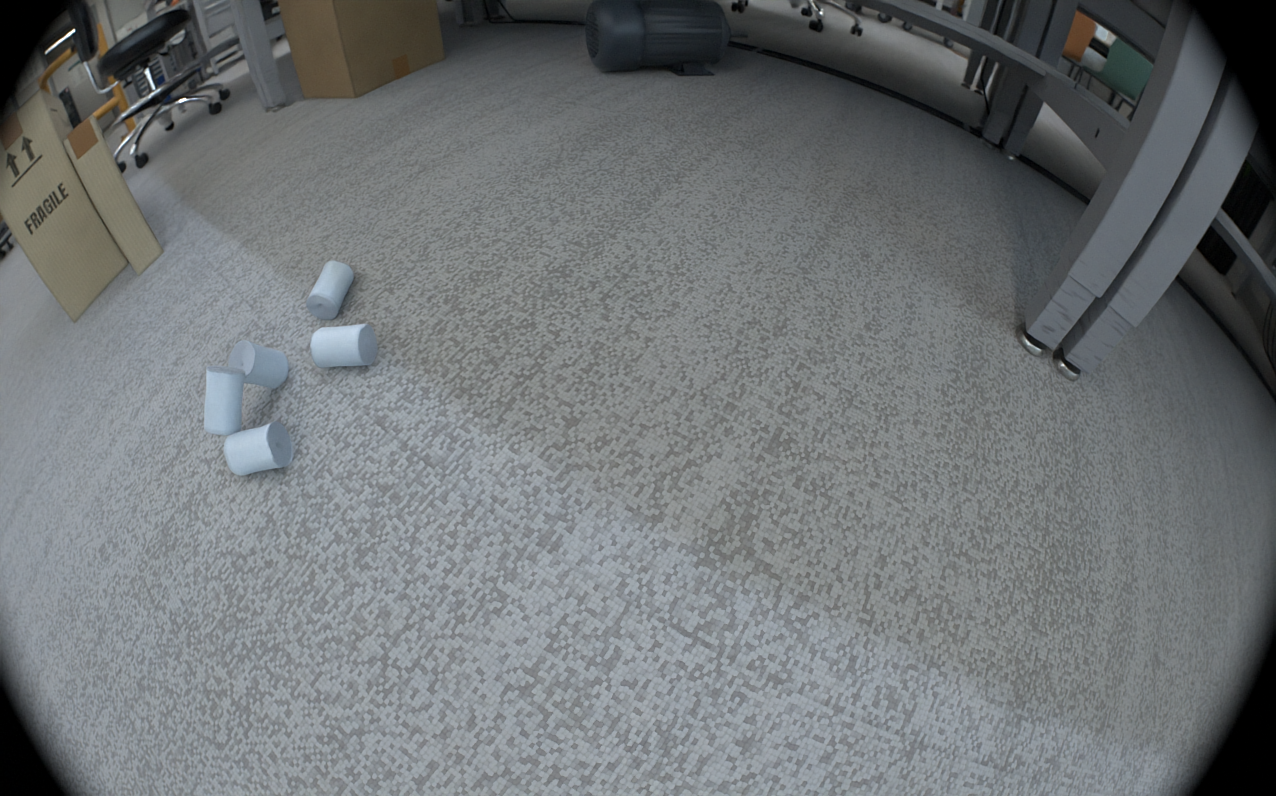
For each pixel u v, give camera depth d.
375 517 0.287
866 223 0.508
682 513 0.297
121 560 0.231
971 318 0.419
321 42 0.732
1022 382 0.370
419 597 0.258
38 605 0.166
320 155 0.643
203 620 0.223
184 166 0.778
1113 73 1.305
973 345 0.395
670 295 0.414
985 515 0.290
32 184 0.228
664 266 0.437
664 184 0.532
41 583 0.182
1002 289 0.457
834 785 0.192
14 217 0.213
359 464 0.309
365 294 0.415
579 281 0.423
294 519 0.280
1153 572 0.235
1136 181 0.199
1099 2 0.341
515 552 0.279
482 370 0.361
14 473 0.242
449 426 0.331
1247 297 0.748
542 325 0.390
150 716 0.163
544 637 0.249
